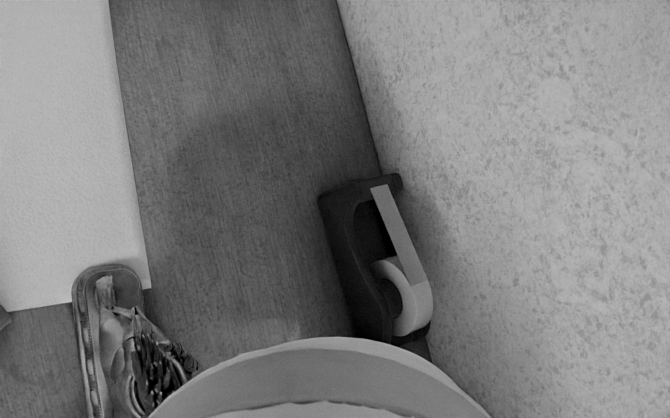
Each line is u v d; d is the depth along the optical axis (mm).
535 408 456
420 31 491
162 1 478
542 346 441
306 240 504
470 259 488
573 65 380
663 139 338
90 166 422
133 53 456
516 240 445
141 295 408
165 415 85
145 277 427
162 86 463
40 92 414
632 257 368
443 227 508
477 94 452
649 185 351
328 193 498
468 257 489
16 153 397
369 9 540
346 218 487
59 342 389
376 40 539
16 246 386
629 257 370
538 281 434
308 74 539
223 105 488
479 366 501
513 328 462
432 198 513
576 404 422
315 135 530
